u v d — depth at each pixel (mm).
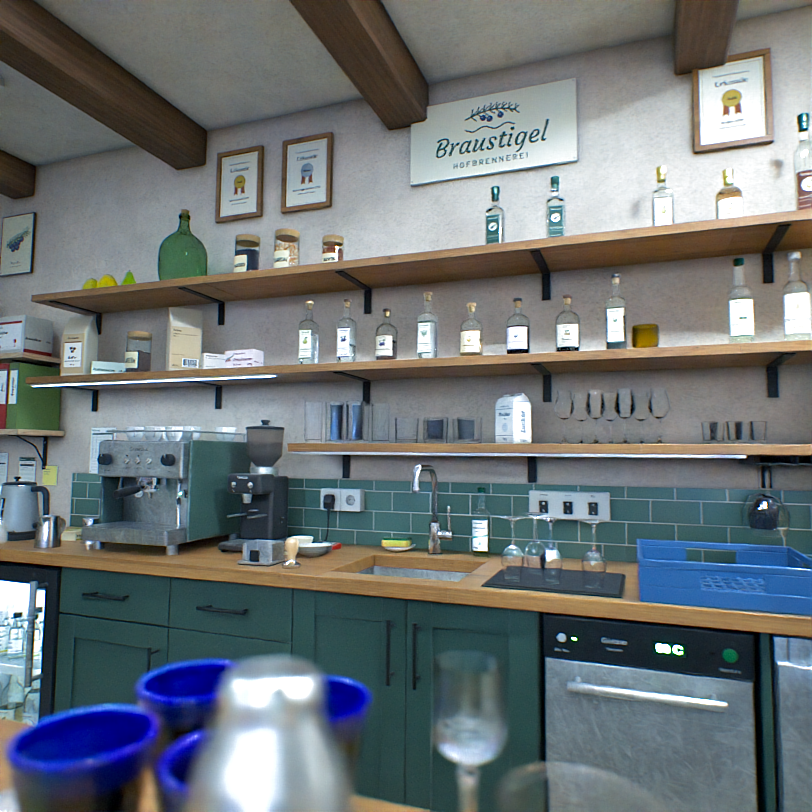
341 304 2514
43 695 2110
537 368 2042
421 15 2070
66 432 2975
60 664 2108
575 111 2226
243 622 1873
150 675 586
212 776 302
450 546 2270
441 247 2383
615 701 1513
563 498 2105
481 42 2202
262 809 290
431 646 1668
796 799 1352
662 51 2155
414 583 1683
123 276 2927
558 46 2220
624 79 2193
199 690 617
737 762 1414
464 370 2143
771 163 2010
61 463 2971
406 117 2402
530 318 2242
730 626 1405
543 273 2226
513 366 2037
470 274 2264
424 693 1663
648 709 1486
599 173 2197
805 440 1916
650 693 1438
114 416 2880
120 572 2050
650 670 1493
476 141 2348
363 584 1722
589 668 1539
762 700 1399
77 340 2743
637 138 2162
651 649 1490
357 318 2484
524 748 1563
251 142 2731
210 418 2692
